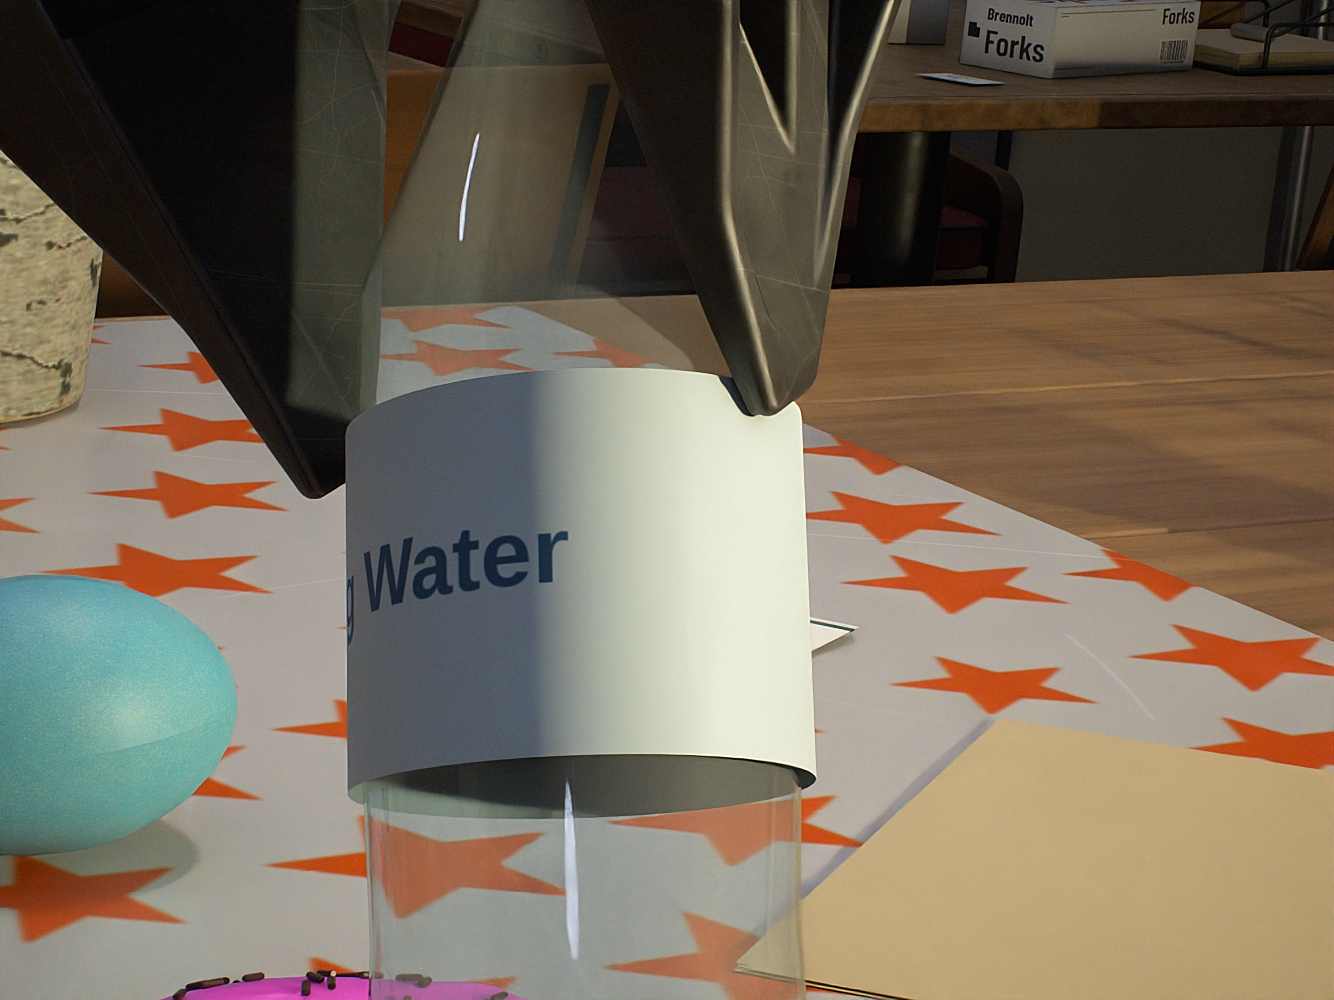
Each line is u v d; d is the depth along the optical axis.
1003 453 1.046
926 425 1.075
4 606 0.643
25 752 0.631
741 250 0.397
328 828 0.688
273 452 0.435
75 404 1.018
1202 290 1.324
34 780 0.633
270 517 0.910
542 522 0.395
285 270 0.441
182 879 0.656
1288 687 0.821
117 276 2.176
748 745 0.394
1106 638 0.851
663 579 0.393
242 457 0.970
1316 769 0.760
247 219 0.437
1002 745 0.762
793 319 0.408
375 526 0.411
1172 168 4.822
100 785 0.638
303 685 0.775
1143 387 1.149
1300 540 0.968
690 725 0.390
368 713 0.407
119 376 1.056
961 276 3.971
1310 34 4.782
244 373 0.431
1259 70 3.217
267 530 0.898
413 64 2.927
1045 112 2.979
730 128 0.390
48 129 0.427
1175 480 1.026
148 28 0.432
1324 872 0.696
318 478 0.436
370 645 0.409
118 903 0.642
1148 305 1.288
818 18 0.424
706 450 0.400
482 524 0.398
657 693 0.390
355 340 0.448
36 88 0.425
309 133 0.452
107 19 0.428
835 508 0.957
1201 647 0.849
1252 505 1.003
